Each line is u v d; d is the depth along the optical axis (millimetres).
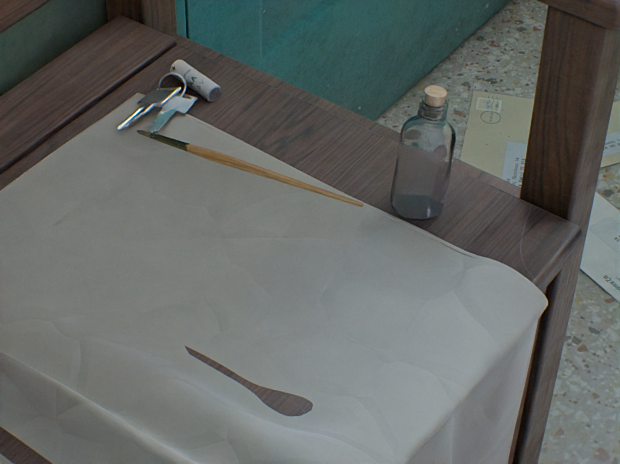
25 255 968
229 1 1383
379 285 953
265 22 1477
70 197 1013
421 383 883
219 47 1404
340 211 1007
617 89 1863
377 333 919
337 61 1633
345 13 1599
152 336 915
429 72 1884
